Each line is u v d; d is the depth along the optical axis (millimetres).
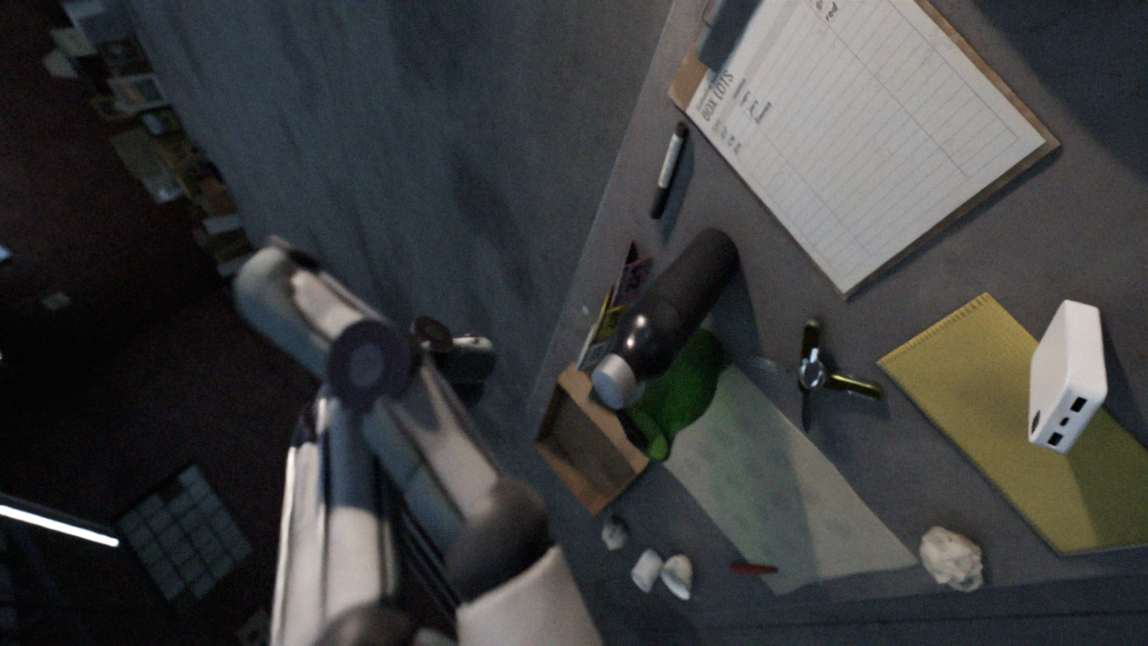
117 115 7728
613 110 1592
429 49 2134
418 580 10782
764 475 828
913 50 402
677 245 701
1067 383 355
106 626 8882
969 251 451
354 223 4178
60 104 7496
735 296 674
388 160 3029
